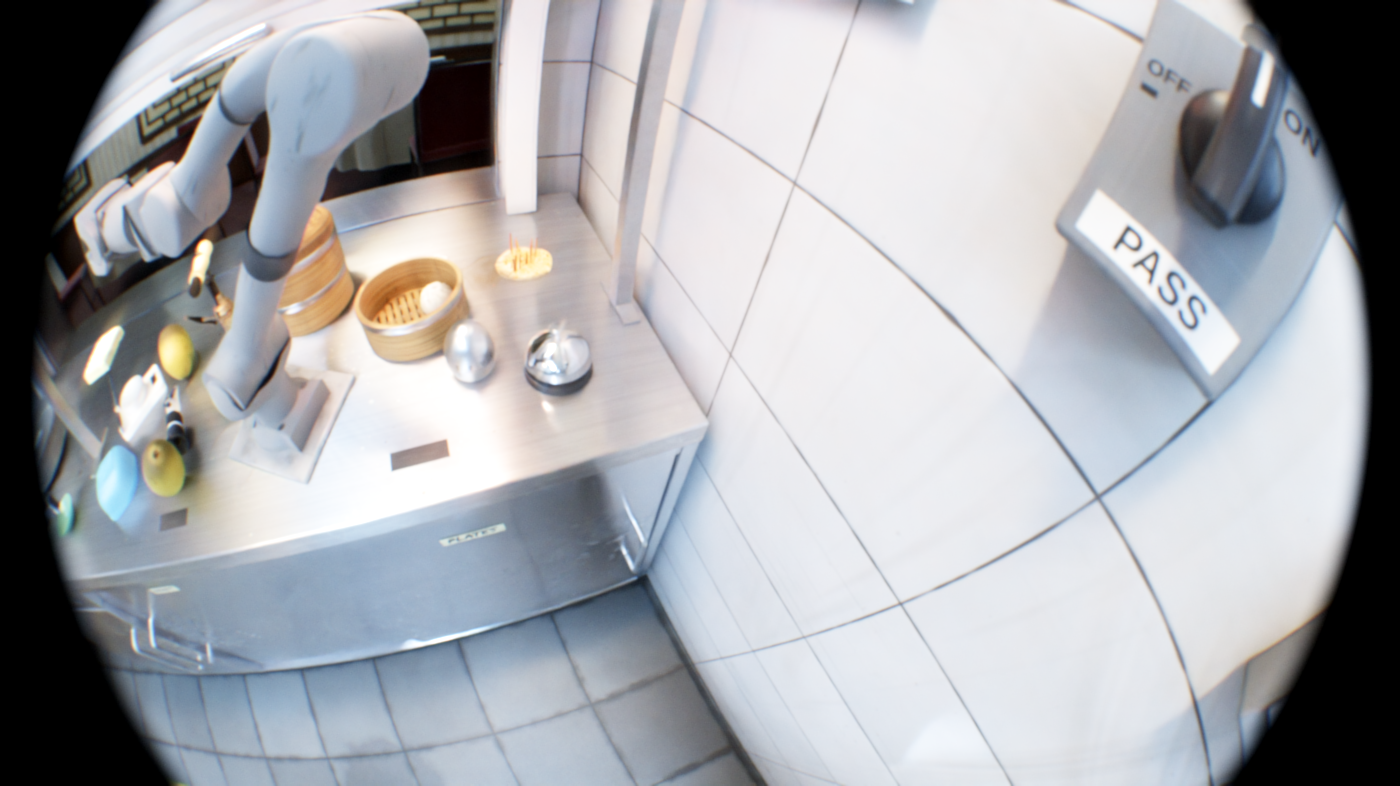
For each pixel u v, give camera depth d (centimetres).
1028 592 19.1
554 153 72.3
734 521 53.7
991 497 21.5
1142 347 12.1
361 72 10.3
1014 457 19.7
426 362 44.8
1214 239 5.9
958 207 19.4
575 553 65.3
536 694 88.3
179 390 28.6
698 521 65.1
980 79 15.1
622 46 48.9
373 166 167.2
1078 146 12.1
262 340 23.7
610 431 44.8
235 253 47.7
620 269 52.8
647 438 45.3
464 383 44.3
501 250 61.9
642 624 109.4
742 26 28.5
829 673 41.1
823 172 27.3
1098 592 14.6
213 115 8.5
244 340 21.7
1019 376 18.7
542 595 78.5
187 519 20.7
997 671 21.0
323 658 60.9
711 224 41.9
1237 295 5.5
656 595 107.4
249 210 174.4
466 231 63.9
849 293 28.7
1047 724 16.2
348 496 31.8
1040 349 17.3
